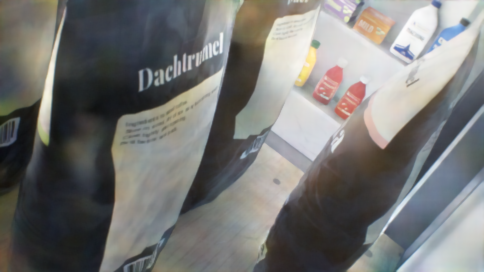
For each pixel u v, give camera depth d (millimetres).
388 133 314
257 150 488
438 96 287
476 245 394
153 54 214
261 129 438
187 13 226
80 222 237
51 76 188
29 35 315
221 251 471
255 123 422
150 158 245
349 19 1840
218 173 447
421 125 304
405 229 572
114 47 193
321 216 363
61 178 218
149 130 230
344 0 1819
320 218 364
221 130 409
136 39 200
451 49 322
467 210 506
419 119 300
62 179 219
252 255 482
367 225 362
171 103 237
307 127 2237
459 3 1732
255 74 381
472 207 495
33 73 338
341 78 1969
